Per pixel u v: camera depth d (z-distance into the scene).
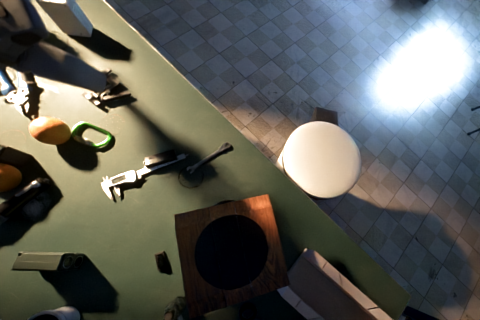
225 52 1.737
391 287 0.693
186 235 0.480
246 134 1.591
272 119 1.665
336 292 0.632
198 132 0.701
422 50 2.195
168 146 0.671
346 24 2.081
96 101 0.648
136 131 0.664
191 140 0.690
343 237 0.705
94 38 0.714
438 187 1.802
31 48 0.358
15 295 0.513
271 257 0.503
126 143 0.649
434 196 1.771
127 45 0.731
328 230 0.701
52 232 0.558
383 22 2.190
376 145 1.789
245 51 1.777
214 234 0.492
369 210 1.626
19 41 0.309
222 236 0.494
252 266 0.490
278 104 1.709
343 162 0.892
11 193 0.563
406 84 2.032
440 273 1.607
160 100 0.704
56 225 0.564
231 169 0.691
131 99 0.686
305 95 1.780
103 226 0.584
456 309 1.559
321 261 0.584
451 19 2.419
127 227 0.594
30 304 0.514
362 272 0.688
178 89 0.726
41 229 0.556
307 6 2.042
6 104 0.614
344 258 0.688
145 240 0.594
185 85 0.734
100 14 0.741
